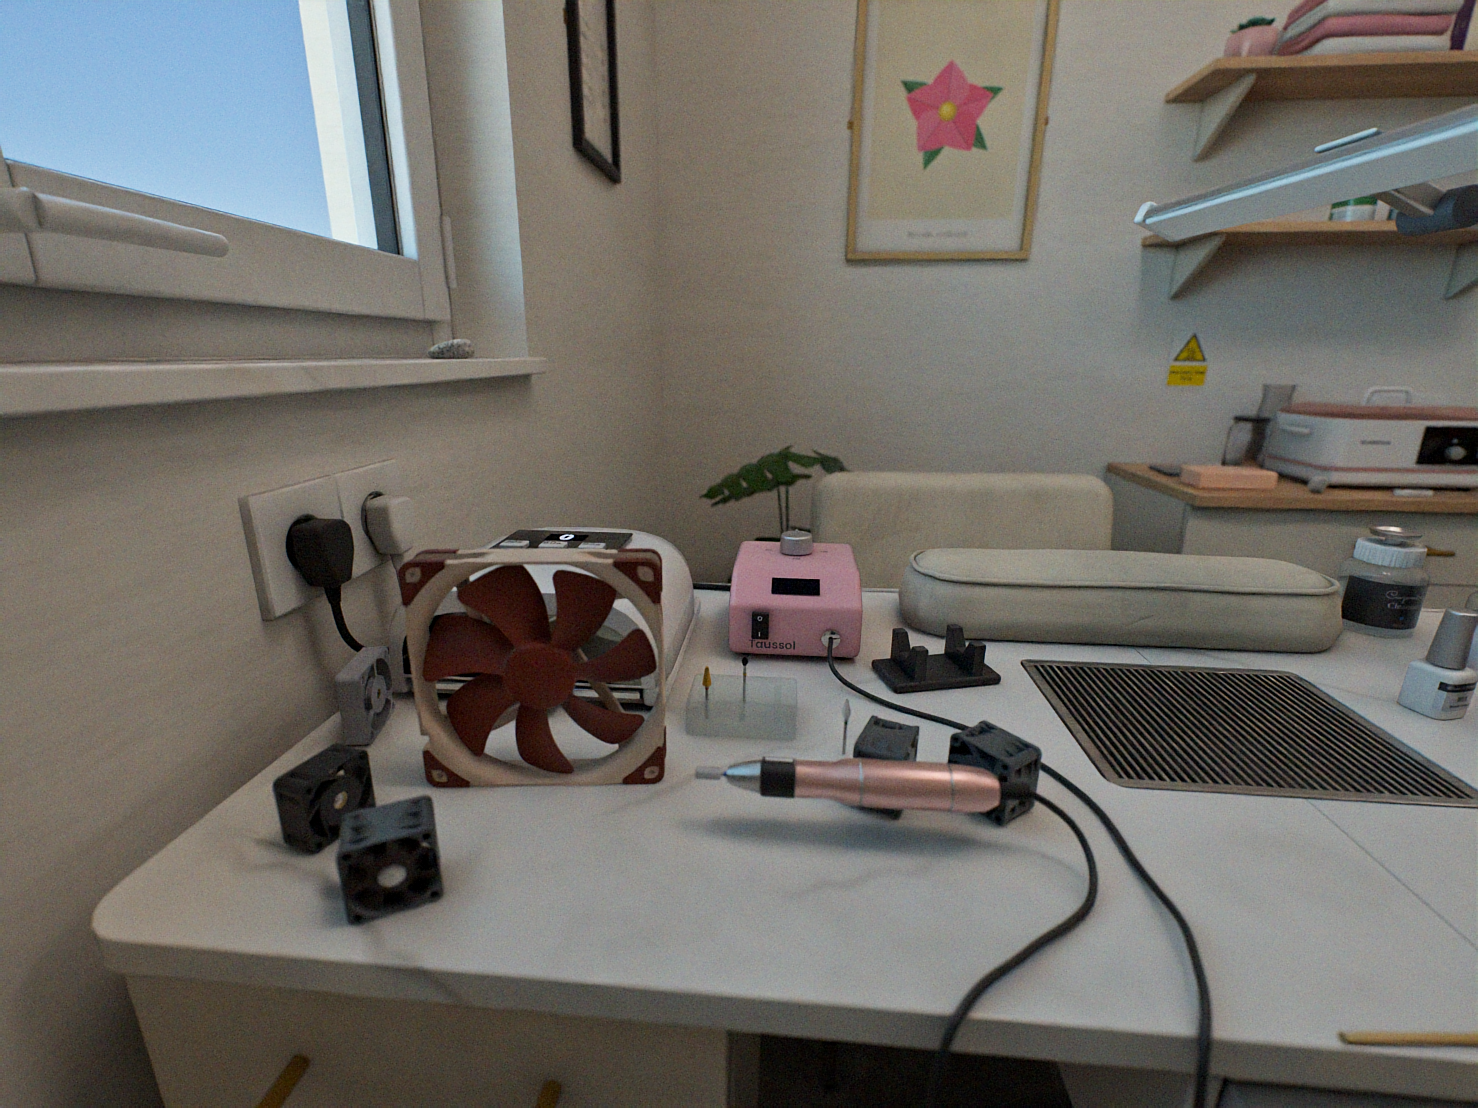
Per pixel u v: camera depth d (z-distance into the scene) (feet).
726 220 5.603
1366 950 0.975
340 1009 1.068
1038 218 5.391
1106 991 0.910
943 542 4.005
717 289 5.759
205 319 1.725
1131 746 1.507
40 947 1.080
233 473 1.424
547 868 1.120
